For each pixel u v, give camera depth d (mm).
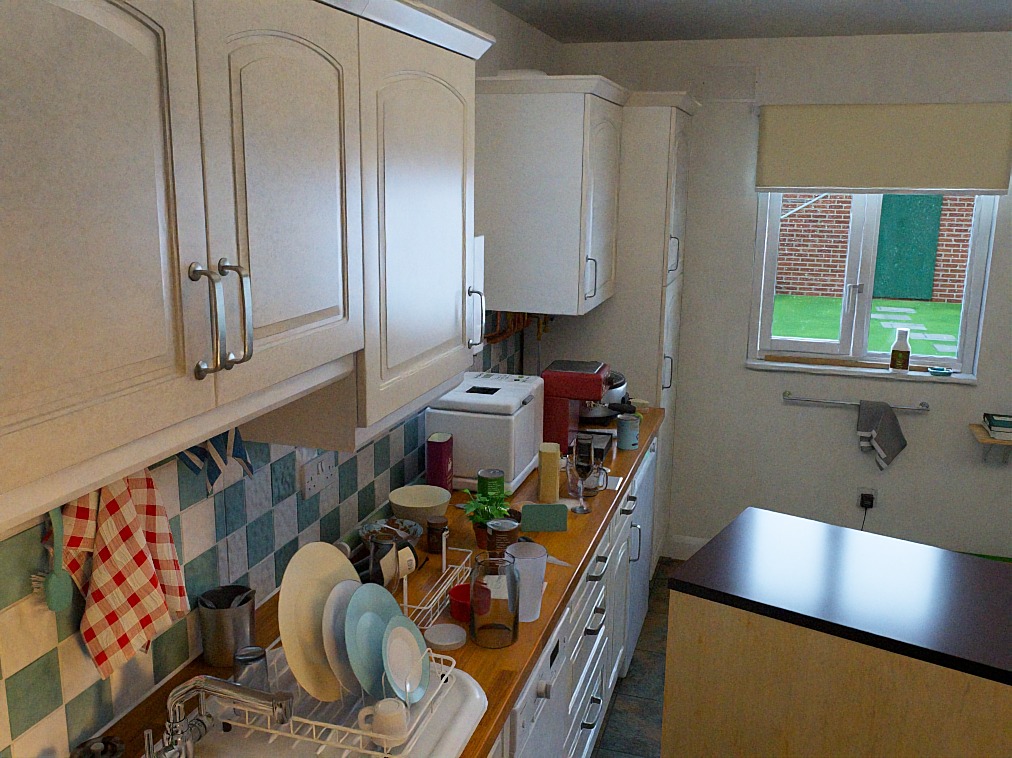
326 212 1453
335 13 1432
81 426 973
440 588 2029
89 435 985
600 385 2862
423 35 1753
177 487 1642
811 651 2103
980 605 2155
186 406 1145
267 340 1327
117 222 1001
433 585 2044
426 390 1932
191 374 1149
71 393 960
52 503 978
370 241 1616
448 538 2221
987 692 1900
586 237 2985
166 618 1420
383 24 1597
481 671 1694
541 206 2998
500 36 3226
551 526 2355
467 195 2084
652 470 3560
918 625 2054
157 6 1037
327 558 1611
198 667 1694
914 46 3662
